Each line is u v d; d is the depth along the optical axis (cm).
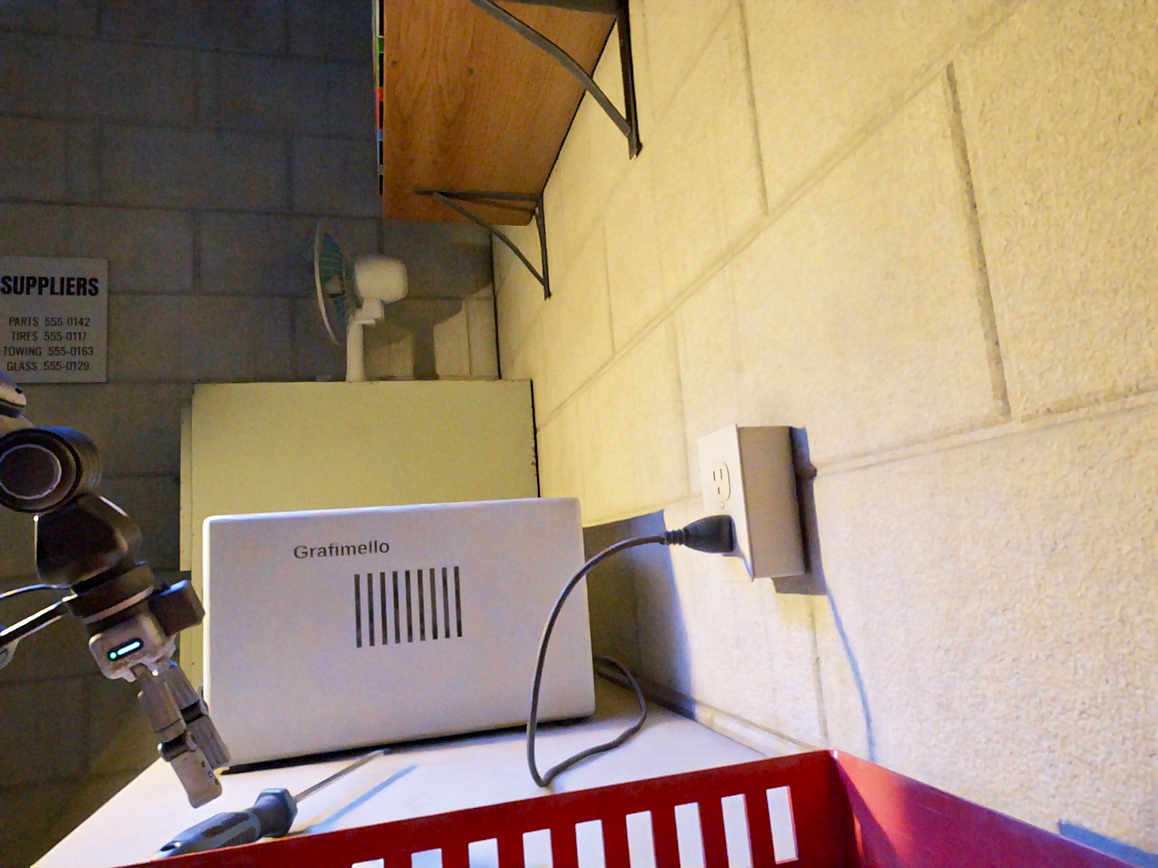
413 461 139.6
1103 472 32.6
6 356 158.8
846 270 49.6
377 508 75.8
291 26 187.2
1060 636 34.9
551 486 136.1
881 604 47.3
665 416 81.4
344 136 186.6
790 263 56.1
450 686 74.7
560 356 125.8
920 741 44.3
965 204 39.6
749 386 62.9
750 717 64.9
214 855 30.3
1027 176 35.8
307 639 71.9
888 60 44.9
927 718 43.6
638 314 88.3
